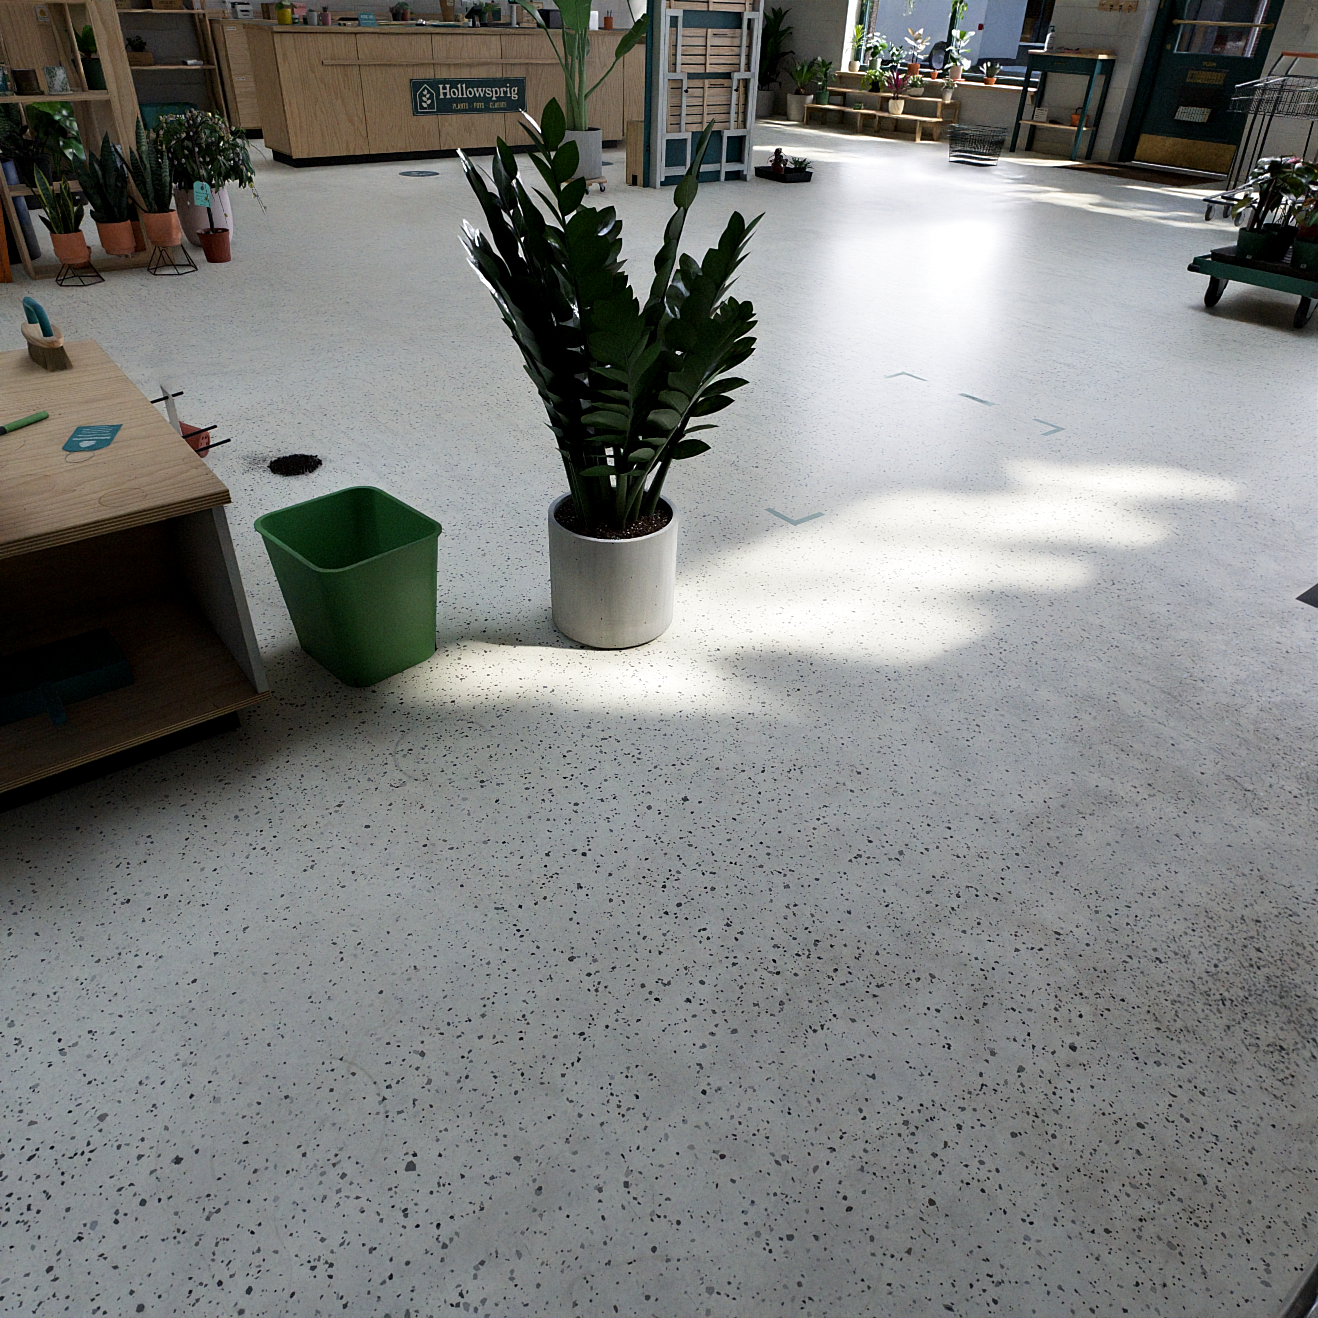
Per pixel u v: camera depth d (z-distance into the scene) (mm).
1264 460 2825
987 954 1301
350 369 3245
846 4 10518
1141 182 7821
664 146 6525
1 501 1331
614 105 8270
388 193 6186
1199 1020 1222
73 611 1755
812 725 1707
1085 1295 952
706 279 1509
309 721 1672
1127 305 4334
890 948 1305
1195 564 2262
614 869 1409
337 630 1662
